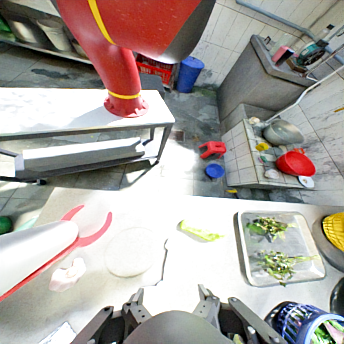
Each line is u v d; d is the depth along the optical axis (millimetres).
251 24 1263
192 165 1294
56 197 291
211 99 1940
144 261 276
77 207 283
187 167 1268
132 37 197
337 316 249
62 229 166
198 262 299
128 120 464
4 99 386
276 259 314
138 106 462
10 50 1421
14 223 779
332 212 476
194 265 294
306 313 269
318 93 1087
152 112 513
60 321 213
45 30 1172
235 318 90
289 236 386
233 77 1581
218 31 1333
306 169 966
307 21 1216
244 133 1173
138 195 336
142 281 260
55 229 157
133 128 497
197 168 1291
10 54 1395
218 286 287
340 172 872
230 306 95
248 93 1229
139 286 255
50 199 287
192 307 260
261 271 322
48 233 143
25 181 752
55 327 209
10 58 1368
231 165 1274
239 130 1255
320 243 402
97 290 239
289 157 1035
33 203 846
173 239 295
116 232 288
